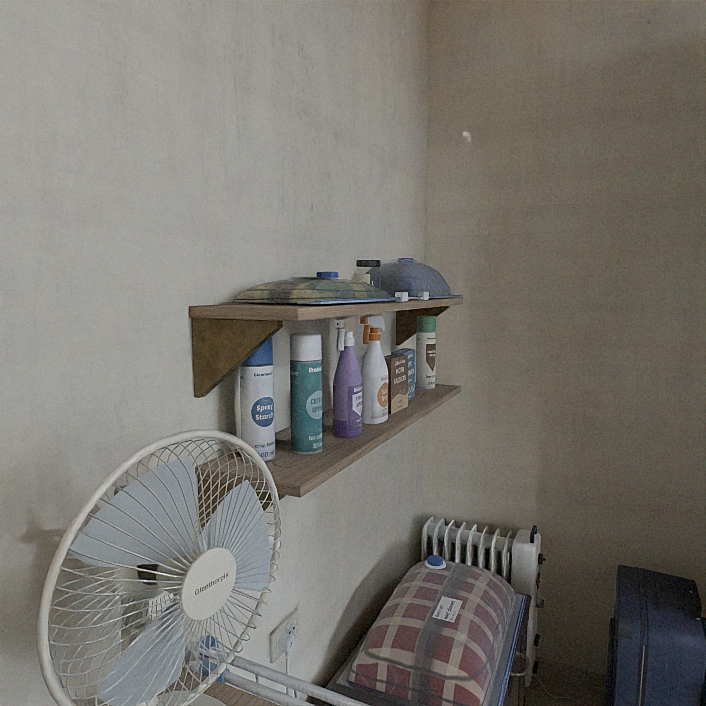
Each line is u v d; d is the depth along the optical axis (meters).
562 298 1.951
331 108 1.414
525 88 1.930
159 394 0.927
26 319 0.710
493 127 1.992
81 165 0.770
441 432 2.211
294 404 1.075
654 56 1.747
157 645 0.608
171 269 0.937
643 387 1.867
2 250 0.677
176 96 0.926
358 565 1.721
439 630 1.431
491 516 2.156
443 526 2.105
